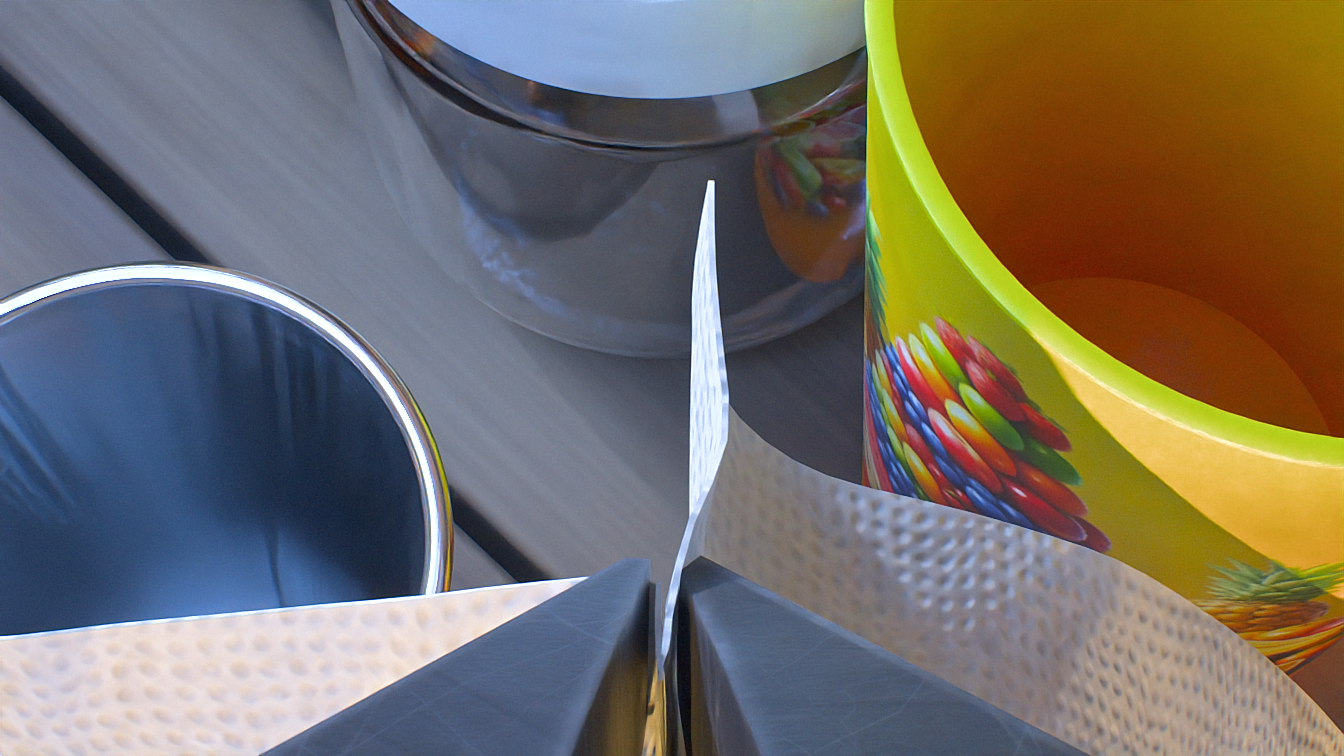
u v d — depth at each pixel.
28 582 0.216
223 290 0.196
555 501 0.315
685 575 0.138
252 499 0.225
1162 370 0.319
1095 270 0.322
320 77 0.338
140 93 0.337
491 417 0.319
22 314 0.195
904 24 0.223
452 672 0.119
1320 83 0.272
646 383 0.321
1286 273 0.305
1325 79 0.271
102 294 0.196
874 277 0.232
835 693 0.115
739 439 0.172
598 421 0.319
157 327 0.201
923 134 0.257
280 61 0.339
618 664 0.127
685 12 0.230
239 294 0.195
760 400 0.320
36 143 0.334
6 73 0.342
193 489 0.223
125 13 0.342
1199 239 0.310
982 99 0.267
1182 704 0.198
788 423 0.319
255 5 0.342
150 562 0.230
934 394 0.225
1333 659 0.307
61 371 0.203
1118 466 0.201
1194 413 0.185
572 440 0.318
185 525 0.228
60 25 0.341
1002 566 0.184
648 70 0.240
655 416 0.319
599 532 0.314
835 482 0.179
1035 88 0.274
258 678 0.156
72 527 0.218
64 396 0.205
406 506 0.197
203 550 0.233
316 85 0.338
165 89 0.338
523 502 0.315
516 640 0.125
